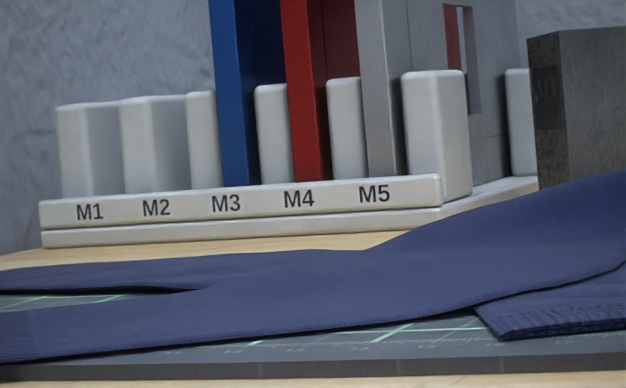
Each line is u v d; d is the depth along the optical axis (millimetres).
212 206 623
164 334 320
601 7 811
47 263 582
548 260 376
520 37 828
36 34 715
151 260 494
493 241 424
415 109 605
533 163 744
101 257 589
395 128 607
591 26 813
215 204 622
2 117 686
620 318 288
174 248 603
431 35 656
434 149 604
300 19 613
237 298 372
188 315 348
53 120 725
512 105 745
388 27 607
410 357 280
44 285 439
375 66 604
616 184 426
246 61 632
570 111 595
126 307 372
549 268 359
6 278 472
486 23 734
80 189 660
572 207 426
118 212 638
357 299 350
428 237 433
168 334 320
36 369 307
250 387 282
